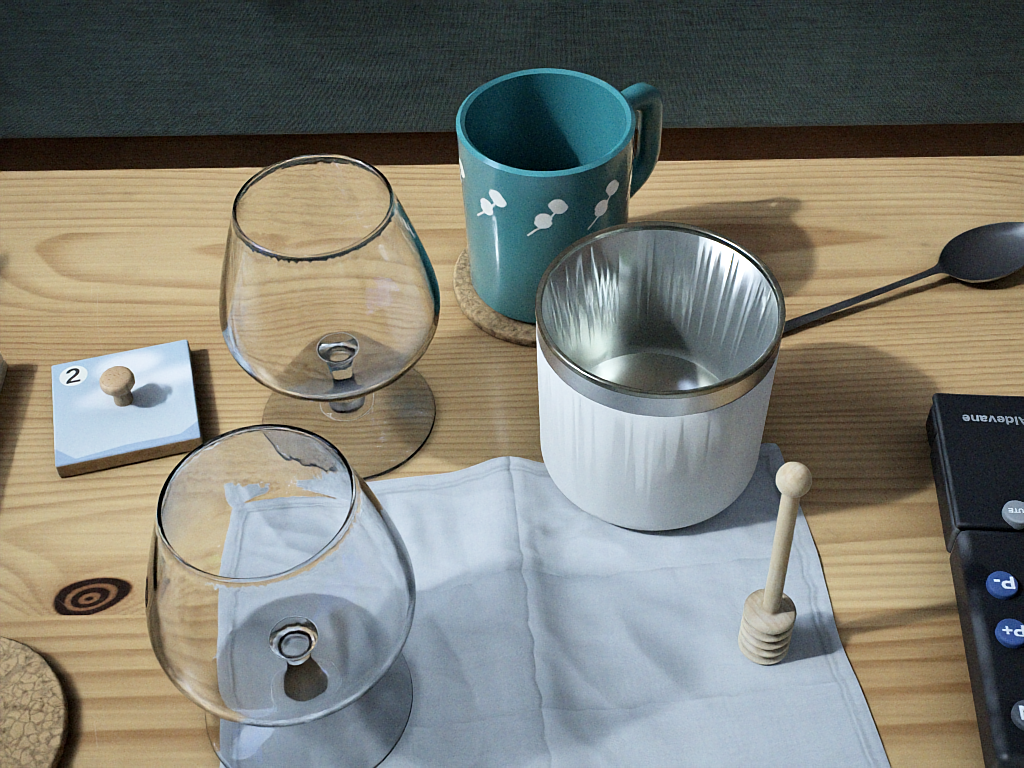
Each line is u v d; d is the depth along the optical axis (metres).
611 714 0.524
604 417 0.528
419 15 1.247
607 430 0.533
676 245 0.580
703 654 0.541
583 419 0.537
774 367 0.542
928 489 0.595
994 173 0.742
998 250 0.693
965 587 0.538
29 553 0.584
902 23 1.250
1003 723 0.494
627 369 0.619
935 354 0.651
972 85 1.299
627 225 0.575
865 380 0.640
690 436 0.529
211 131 1.345
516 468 0.598
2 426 0.634
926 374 0.642
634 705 0.526
